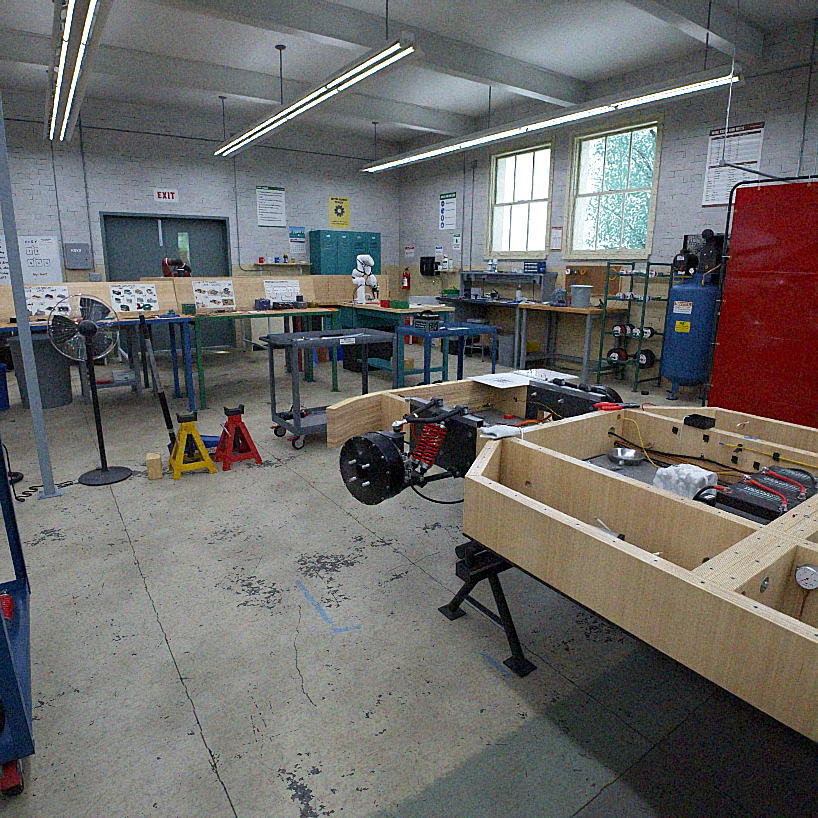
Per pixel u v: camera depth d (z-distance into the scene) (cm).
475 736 159.4
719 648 102.1
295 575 244.4
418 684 180.2
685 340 562.8
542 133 743.4
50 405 523.8
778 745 153.8
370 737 158.8
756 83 516.9
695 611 105.5
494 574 193.4
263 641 200.3
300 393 596.2
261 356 838.3
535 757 152.1
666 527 147.7
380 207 1025.9
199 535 279.4
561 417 269.7
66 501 316.3
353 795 140.2
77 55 410.2
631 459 219.7
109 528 284.7
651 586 113.2
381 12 489.0
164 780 142.8
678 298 562.2
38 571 242.2
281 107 571.8
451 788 142.5
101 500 318.8
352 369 723.7
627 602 118.8
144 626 206.8
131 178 782.4
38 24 497.3
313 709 169.0
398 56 409.8
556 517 134.4
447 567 252.5
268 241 918.8
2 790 128.3
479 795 140.5
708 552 138.5
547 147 752.1
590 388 257.6
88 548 263.7
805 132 489.3
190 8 415.4
